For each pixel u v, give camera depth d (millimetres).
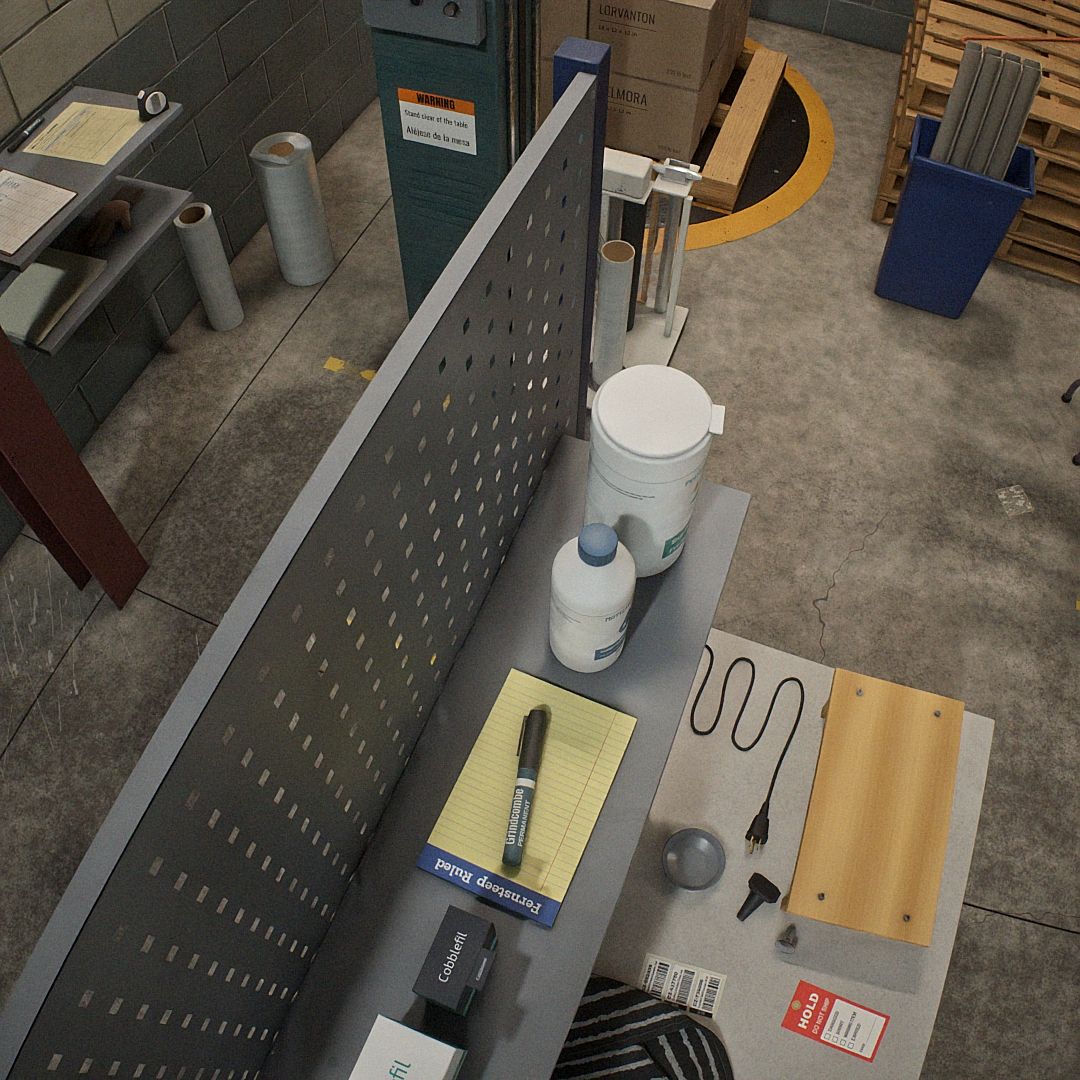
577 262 875
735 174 3347
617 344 2713
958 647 2395
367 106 3859
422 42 2031
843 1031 1103
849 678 1309
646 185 2530
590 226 881
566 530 976
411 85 2139
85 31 2233
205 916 492
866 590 2504
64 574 2532
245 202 3247
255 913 568
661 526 862
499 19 1938
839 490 2700
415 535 662
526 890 755
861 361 2999
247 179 3211
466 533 792
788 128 3738
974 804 1286
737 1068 1082
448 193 2368
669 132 3288
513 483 900
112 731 2260
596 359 2788
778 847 1262
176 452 2788
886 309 3142
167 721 424
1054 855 2044
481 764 822
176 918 455
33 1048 337
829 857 1157
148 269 2846
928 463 2756
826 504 2671
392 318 3113
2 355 1784
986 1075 1739
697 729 1371
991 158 2793
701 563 951
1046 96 3008
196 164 2906
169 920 448
